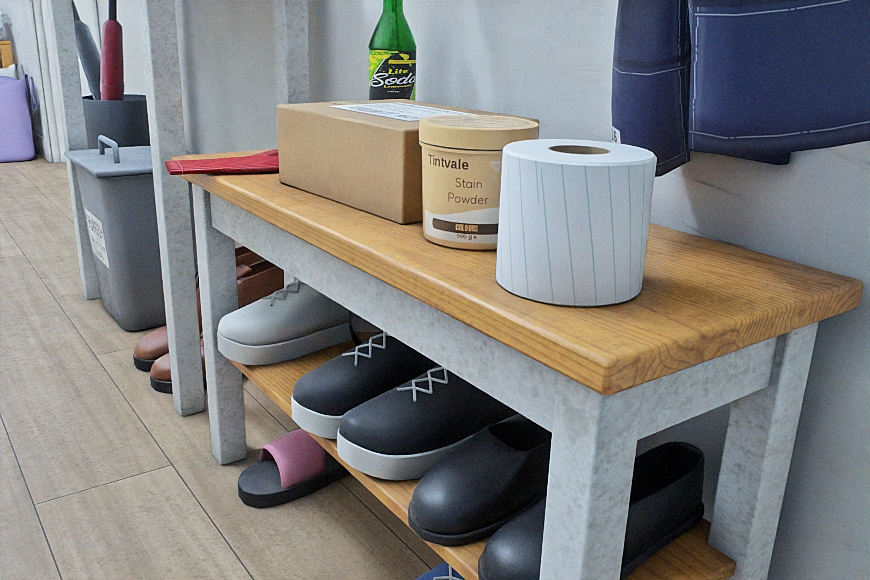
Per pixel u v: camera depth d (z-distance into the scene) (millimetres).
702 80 520
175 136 1175
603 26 806
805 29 490
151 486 1117
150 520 1042
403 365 904
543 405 551
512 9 912
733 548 686
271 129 1518
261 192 857
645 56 615
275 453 1098
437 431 797
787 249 681
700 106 530
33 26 3289
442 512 694
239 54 1585
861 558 672
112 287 1648
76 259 2130
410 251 654
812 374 681
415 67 1010
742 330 525
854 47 492
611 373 454
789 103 507
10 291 1873
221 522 1043
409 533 1032
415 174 728
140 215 1577
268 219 819
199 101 1821
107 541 998
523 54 910
